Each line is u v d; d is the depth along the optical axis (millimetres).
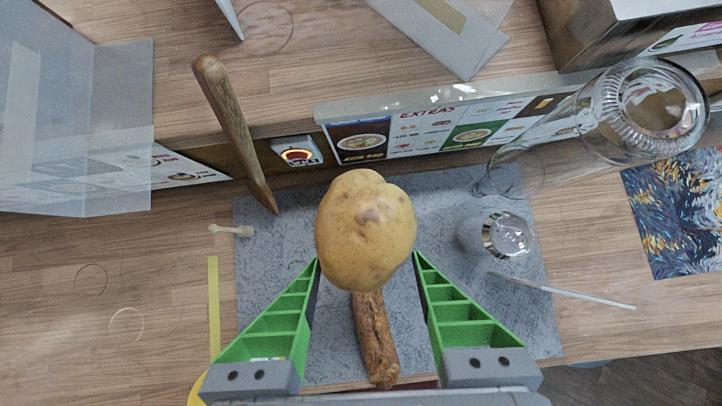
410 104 279
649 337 416
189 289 453
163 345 441
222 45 297
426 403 99
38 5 276
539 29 286
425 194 462
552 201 455
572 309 427
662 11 210
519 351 116
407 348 424
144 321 448
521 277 435
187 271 458
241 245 459
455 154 474
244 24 300
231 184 480
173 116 286
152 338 443
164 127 284
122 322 449
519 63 281
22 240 477
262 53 294
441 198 460
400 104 279
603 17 220
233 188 479
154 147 296
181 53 297
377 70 285
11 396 437
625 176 456
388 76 284
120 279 460
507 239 326
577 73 277
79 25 308
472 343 139
